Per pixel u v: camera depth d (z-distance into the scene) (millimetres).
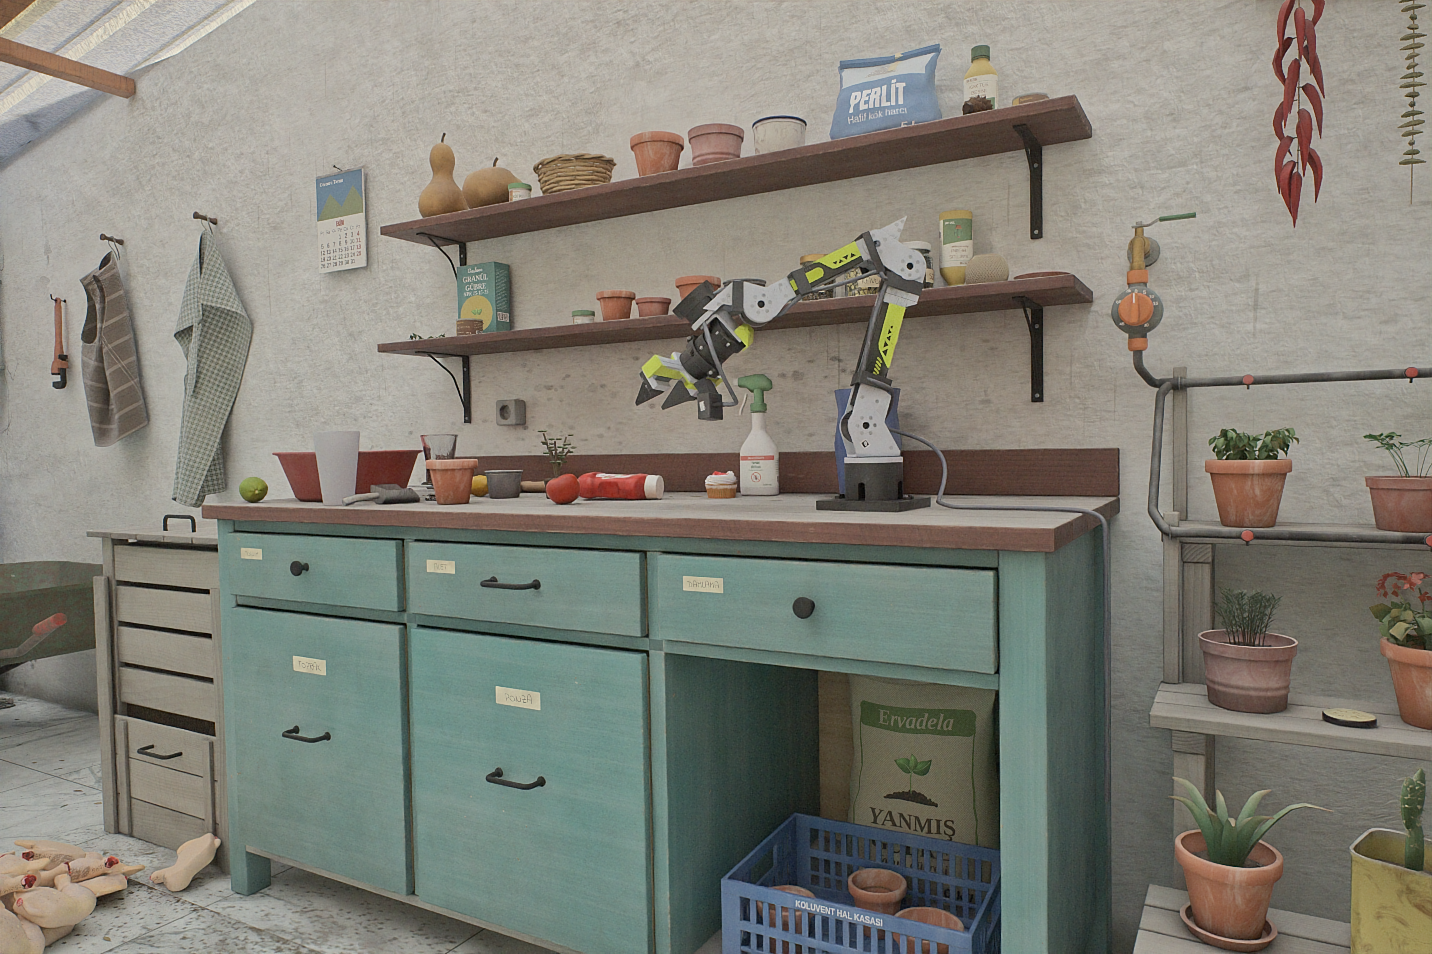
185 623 2238
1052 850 1217
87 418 3460
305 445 2847
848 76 1831
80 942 1856
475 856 1665
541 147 2349
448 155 2363
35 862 1914
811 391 2012
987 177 1810
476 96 2449
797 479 2009
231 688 2031
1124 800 1734
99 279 3190
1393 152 1494
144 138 3206
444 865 1705
